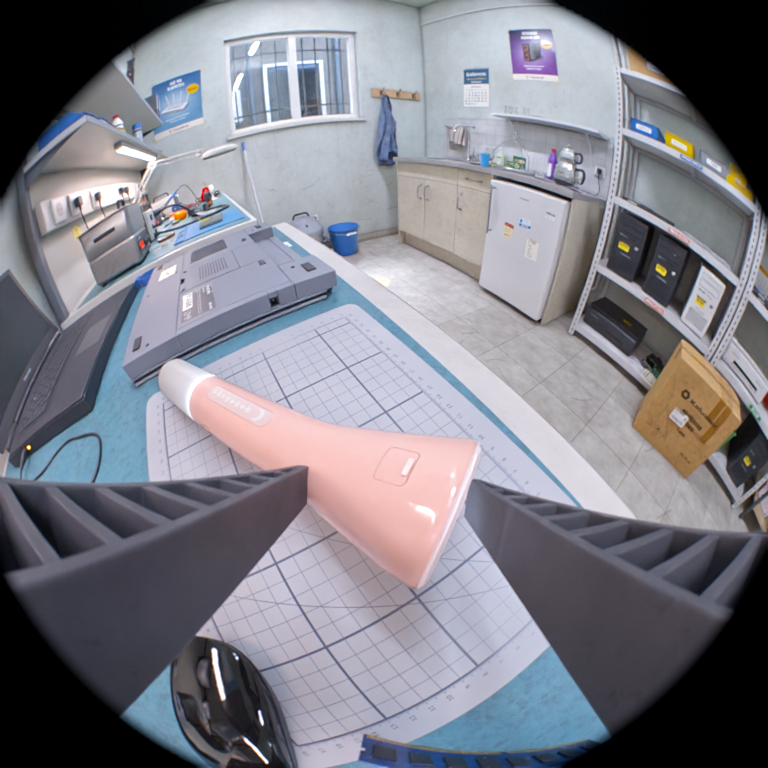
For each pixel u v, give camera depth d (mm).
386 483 90
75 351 242
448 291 1961
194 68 744
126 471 153
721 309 704
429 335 244
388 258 2404
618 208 1125
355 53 1263
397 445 102
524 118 1183
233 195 1824
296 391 199
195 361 234
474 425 173
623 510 124
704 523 600
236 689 57
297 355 226
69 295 426
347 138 1932
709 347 699
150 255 563
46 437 158
